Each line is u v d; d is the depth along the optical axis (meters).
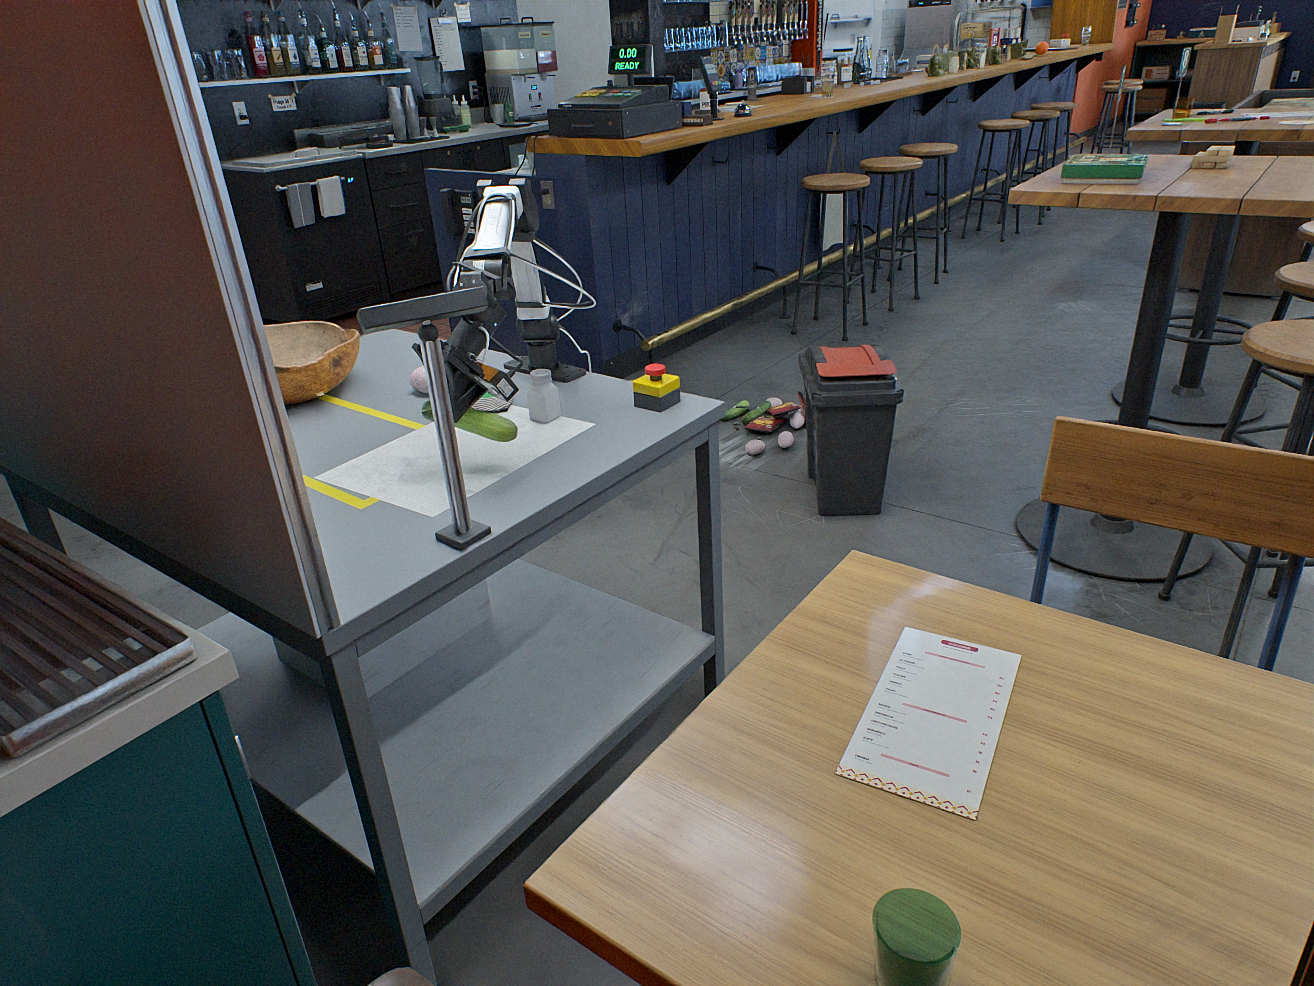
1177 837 0.846
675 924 0.788
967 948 0.756
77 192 1.052
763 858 0.844
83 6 0.884
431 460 1.612
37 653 0.900
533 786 1.640
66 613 0.924
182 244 0.953
